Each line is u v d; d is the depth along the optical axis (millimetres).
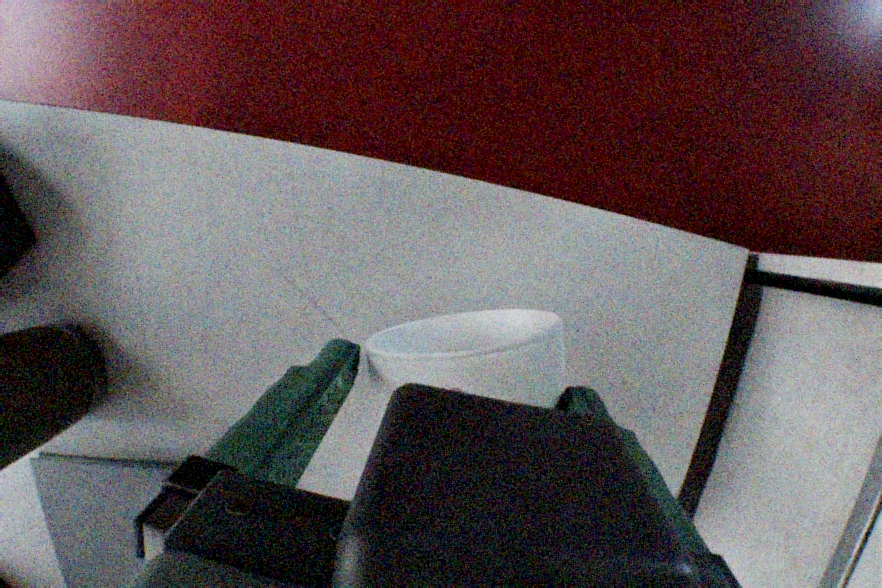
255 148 259
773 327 274
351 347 175
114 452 273
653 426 283
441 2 965
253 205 262
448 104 988
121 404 271
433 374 155
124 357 268
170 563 52
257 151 259
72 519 266
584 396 171
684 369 280
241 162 260
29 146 252
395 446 52
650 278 274
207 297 266
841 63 1004
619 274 273
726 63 997
